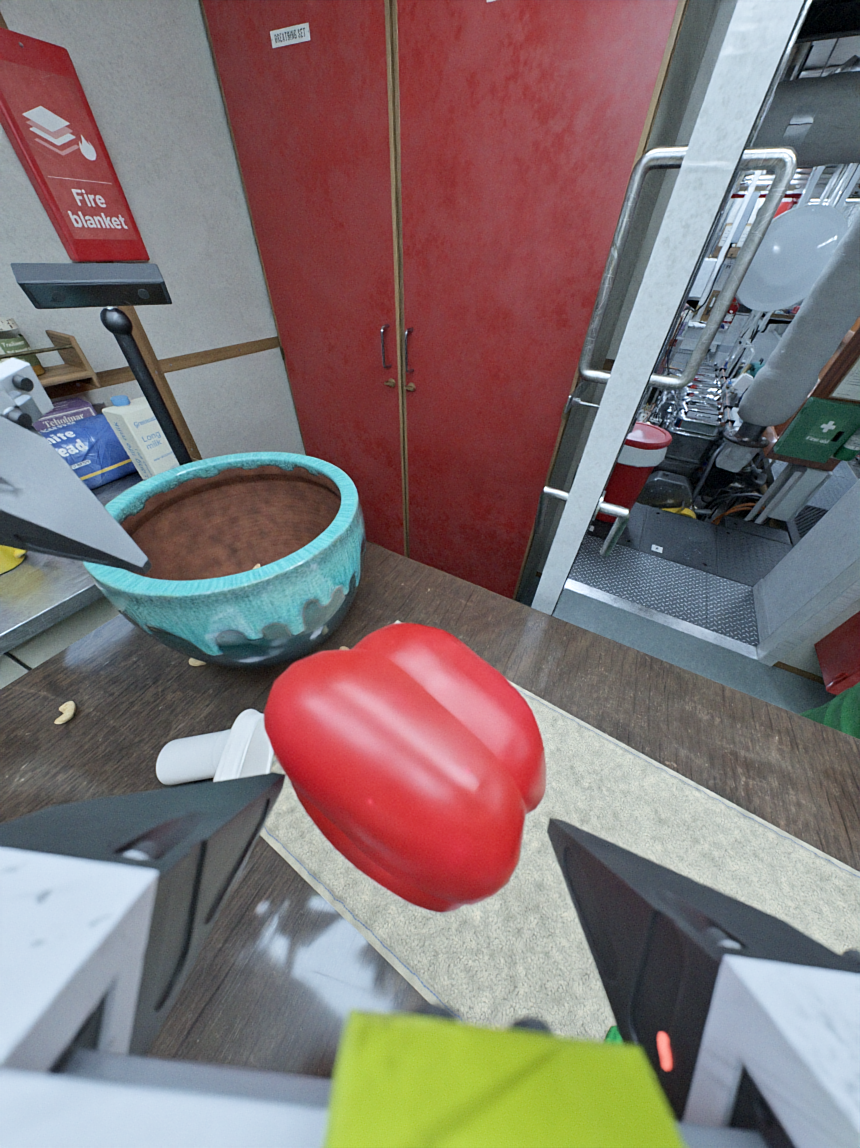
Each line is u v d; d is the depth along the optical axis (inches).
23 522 4.56
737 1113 2.00
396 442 52.65
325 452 61.69
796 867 13.55
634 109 24.84
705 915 2.78
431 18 26.97
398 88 30.12
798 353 69.79
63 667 18.93
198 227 40.08
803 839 14.33
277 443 59.60
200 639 13.75
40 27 27.31
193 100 36.02
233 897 12.59
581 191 28.40
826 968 2.35
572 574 78.29
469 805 3.43
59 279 13.81
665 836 14.14
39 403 6.01
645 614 70.37
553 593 26.69
